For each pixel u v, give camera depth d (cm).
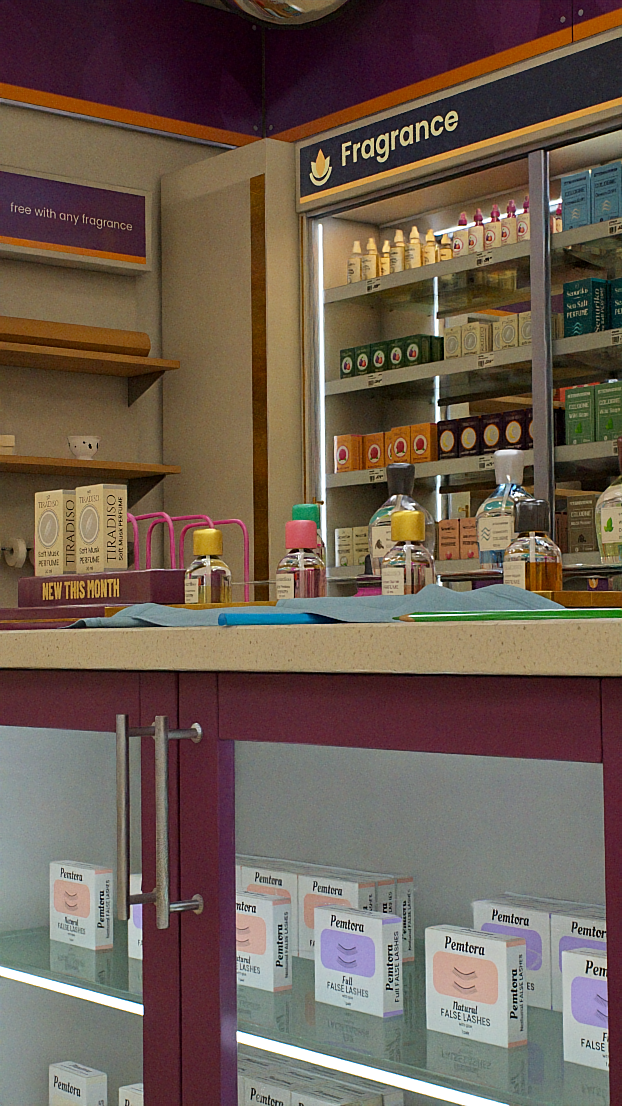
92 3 526.4
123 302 526.8
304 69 550.1
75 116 520.6
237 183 507.7
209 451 515.7
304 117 549.7
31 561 499.8
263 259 497.4
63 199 504.8
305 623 131.8
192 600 178.7
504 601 137.8
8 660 149.8
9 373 501.5
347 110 533.8
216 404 513.5
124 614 149.8
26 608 210.8
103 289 522.5
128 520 240.9
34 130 514.3
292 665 120.3
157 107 539.6
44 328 483.8
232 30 558.9
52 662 144.3
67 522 219.2
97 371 513.8
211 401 515.4
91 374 518.7
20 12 510.7
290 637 120.6
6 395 500.6
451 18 499.6
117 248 515.6
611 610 115.6
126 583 205.0
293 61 554.4
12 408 501.7
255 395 499.1
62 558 218.6
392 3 519.0
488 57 487.9
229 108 556.9
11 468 488.1
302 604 157.2
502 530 163.5
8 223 493.2
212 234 516.6
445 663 108.8
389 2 520.1
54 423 510.1
